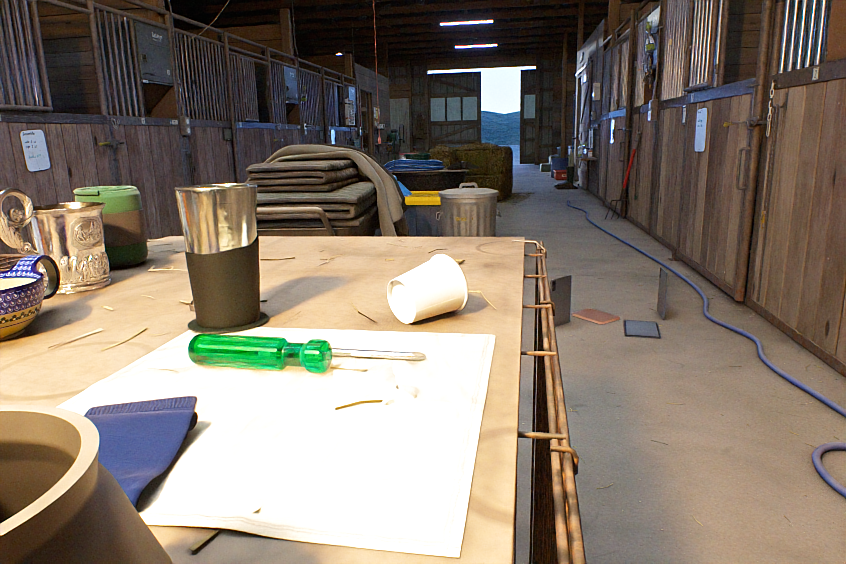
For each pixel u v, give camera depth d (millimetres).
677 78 4770
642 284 3849
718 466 1734
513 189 10935
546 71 19340
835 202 2403
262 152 7993
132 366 479
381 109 15504
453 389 419
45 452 187
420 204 4913
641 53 6138
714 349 2668
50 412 183
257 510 283
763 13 2958
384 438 353
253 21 12917
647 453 1819
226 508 286
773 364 2418
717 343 2742
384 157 15927
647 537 1439
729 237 3435
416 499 292
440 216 4945
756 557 1356
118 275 826
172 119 5950
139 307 658
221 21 13021
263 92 8975
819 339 2520
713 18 3587
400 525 273
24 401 419
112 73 5058
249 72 7429
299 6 11522
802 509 1522
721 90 3554
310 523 276
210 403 407
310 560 252
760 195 3134
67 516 143
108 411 393
